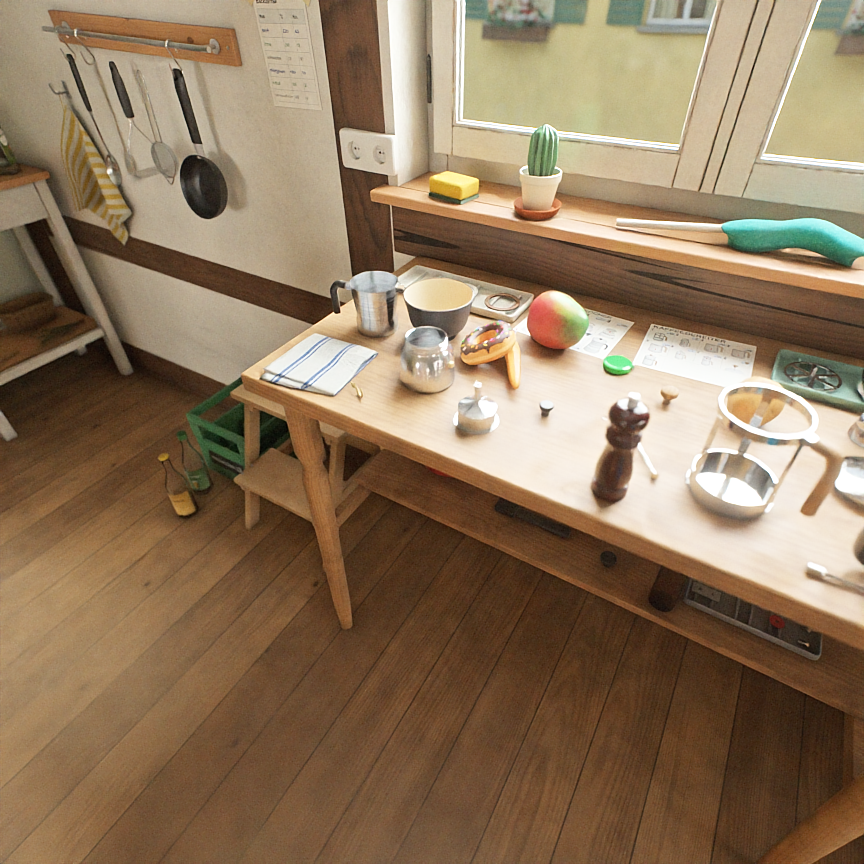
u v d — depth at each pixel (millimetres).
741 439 853
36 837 1227
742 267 972
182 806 1260
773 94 947
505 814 1239
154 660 1513
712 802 1258
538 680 1459
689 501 758
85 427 2253
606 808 1248
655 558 722
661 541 708
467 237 1285
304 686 1453
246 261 1748
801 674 1006
